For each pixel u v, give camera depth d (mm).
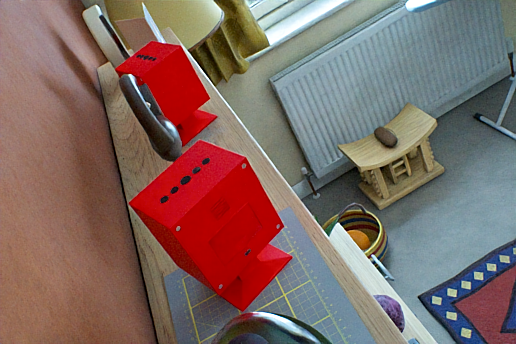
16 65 660
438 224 2392
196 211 472
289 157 2782
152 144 695
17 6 867
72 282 445
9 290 341
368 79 2587
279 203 649
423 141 2496
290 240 589
